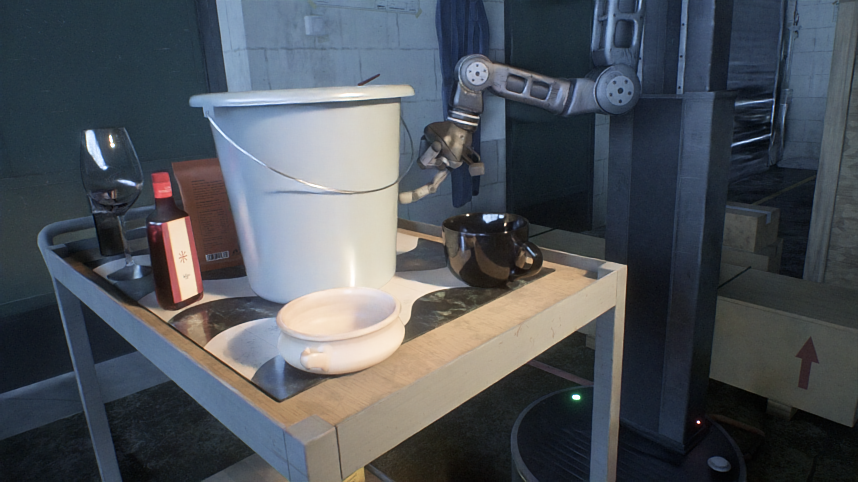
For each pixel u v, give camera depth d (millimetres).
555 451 1301
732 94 1115
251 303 738
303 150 641
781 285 1925
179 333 661
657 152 1178
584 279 781
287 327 543
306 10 2305
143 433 1850
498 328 641
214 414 540
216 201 795
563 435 1356
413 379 539
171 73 2327
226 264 881
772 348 1771
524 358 617
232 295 769
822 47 6043
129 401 2046
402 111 2726
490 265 722
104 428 1081
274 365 571
